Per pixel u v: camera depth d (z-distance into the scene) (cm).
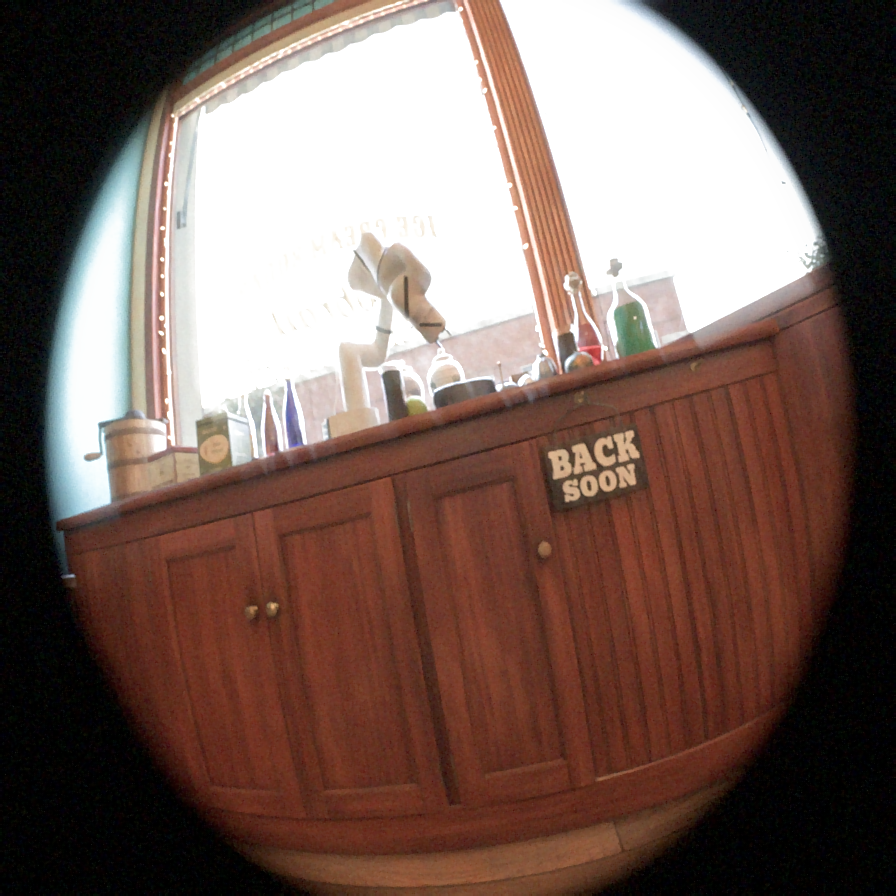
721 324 94.2
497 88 148.4
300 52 176.4
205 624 92.5
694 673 78.4
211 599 92.9
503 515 85.9
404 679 84.4
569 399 87.3
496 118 153.3
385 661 86.1
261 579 91.2
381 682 85.7
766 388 82.0
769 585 77.8
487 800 79.4
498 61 149.2
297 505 91.4
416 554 88.8
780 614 76.7
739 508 80.5
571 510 85.4
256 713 88.7
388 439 92.0
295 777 85.1
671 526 82.2
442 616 84.7
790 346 78.4
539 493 84.6
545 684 81.3
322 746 85.9
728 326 92.6
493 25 151.8
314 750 85.5
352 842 83.3
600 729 79.9
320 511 90.5
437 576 85.7
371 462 91.8
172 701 91.1
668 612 80.7
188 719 90.0
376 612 87.4
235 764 88.1
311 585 89.9
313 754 85.3
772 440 80.7
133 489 115.5
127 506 96.3
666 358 82.2
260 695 88.5
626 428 82.7
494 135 152.8
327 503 90.5
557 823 78.2
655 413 85.0
